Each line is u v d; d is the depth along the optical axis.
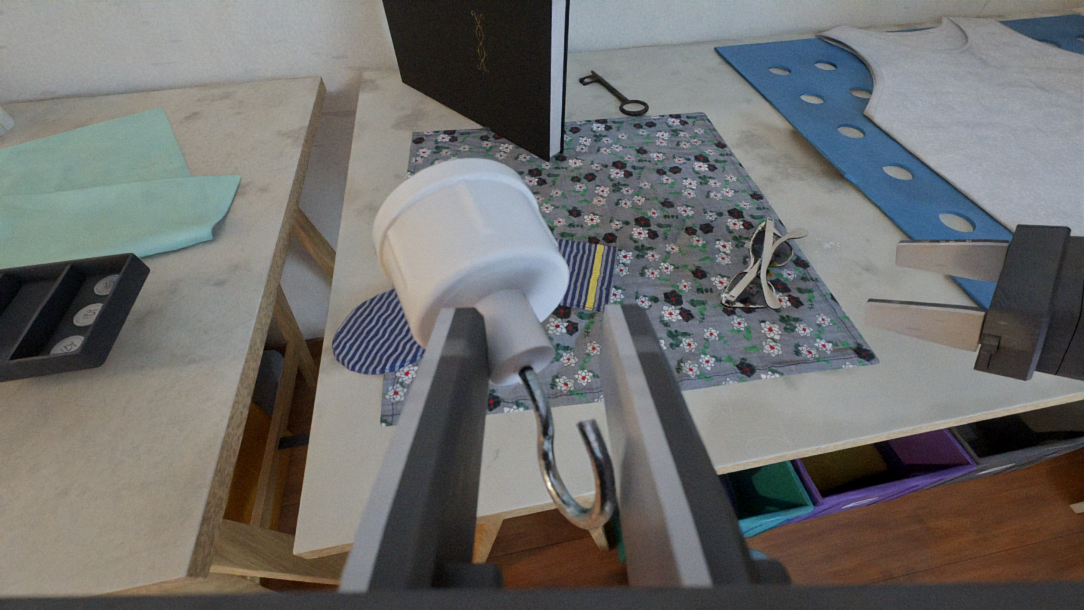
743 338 0.361
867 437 0.310
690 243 0.430
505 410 0.322
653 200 0.472
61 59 0.601
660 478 0.054
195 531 0.275
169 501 0.286
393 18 0.570
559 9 0.402
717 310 0.379
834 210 0.461
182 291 0.398
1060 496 0.985
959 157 0.504
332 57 0.661
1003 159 0.500
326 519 0.278
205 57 0.631
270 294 0.410
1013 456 0.802
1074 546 0.923
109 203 0.470
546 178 0.498
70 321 0.324
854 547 0.925
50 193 0.474
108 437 0.313
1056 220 0.435
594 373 0.341
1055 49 0.676
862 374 0.340
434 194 0.104
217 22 0.602
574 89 0.631
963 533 0.940
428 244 0.098
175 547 0.269
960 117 0.557
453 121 0.579
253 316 0.380
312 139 0.584
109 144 0.546
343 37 0.644
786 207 0.465
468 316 0.090
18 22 0.563
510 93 0.492
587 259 0.410
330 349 0.358
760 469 0.885
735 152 0.529
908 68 0.642
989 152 0.509
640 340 0.081
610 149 0.533
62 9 0.561
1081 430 0.883
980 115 0.560
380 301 0.381
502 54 0.465
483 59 0.491
